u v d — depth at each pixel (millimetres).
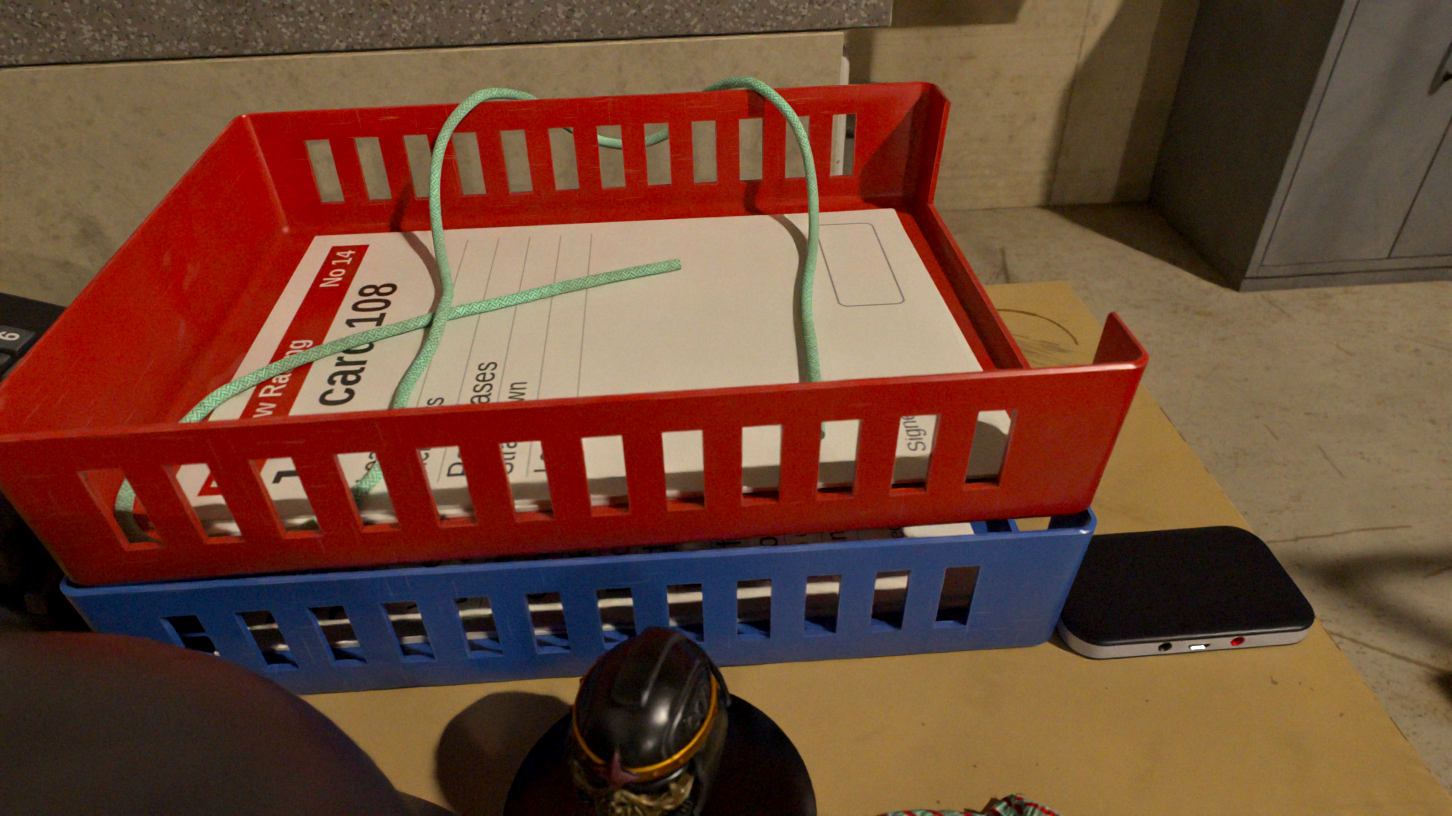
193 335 396
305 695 352
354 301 432
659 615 334
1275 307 1955
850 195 511
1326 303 1964
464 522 303
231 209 442
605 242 473
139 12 548
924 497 311
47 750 174
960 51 2088
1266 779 319
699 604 373
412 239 479
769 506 308
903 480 331
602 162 623
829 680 354
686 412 279
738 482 300
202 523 321
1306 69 1745
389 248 472
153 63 563
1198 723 337
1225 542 391
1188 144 2143
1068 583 339
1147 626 357
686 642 280
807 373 381
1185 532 396
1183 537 394
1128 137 2245
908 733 335
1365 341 1852
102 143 588
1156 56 2132
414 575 312
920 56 2088
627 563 315
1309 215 1893
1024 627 353
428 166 615
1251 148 1920
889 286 434
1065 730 335
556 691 352
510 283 443
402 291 439
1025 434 297
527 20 569
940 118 467
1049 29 2075
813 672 357
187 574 305
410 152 608
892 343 397
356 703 349
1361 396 1714
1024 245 2184
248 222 458
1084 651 358
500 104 469
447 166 484
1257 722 337
